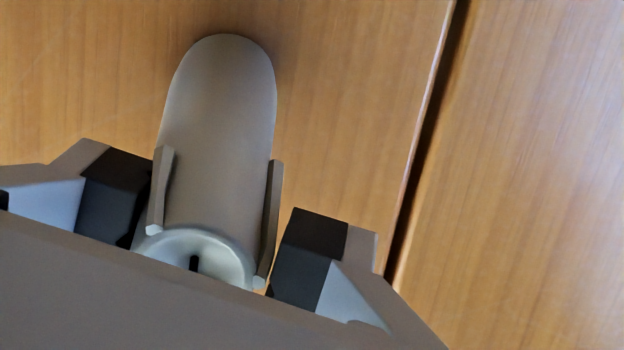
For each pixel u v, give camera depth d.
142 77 0.184
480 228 0.201
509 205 0.198
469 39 0.177
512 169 0.193
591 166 0.192
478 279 0.209
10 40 0.180
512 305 0.213
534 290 0.210
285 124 0.188
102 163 0.140
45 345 0.080
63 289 0.088
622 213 0.198
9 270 0.089
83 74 0.184
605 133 0.187
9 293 0.086
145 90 0.185
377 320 0.117
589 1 0.172
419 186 0.197
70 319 0.084
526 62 0.179
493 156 0.191
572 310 0.213
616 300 0.211
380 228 0.202
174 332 0.087
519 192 0.196
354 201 0.199
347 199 0.198
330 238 0.137
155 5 0.175
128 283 0.092
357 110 0.186
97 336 0.083
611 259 0.204
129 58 0.181
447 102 0.185
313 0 0.173
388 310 0.119
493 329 0.217
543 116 0.185
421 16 0.174
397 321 0.116
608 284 0.208
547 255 0.205
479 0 0.173
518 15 0.174
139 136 0.191
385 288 0.126
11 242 0.094
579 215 0.198
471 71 0.180
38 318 0.083
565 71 0.180
